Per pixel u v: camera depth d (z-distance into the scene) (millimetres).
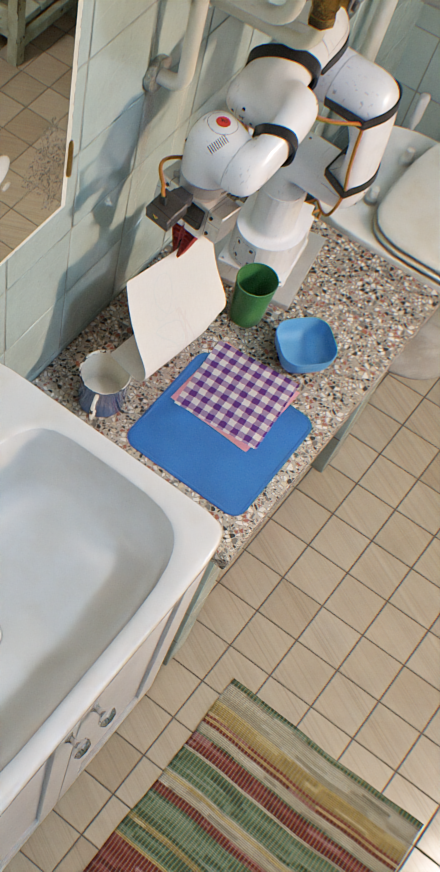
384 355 1864
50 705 1453
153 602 1394
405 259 2194
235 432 1786
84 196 1540
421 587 2315
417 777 2129
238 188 1425
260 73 1421
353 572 2329
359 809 2095
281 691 2207
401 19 2324
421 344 2448
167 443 1778
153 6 1352
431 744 2160
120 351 1759
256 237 1866
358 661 2238
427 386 2549
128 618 1484
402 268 2215
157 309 1672
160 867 2043
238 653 2243
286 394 1822
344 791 2111
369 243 2234
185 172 1474
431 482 2432
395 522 2385
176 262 1651
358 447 2471
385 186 2304
